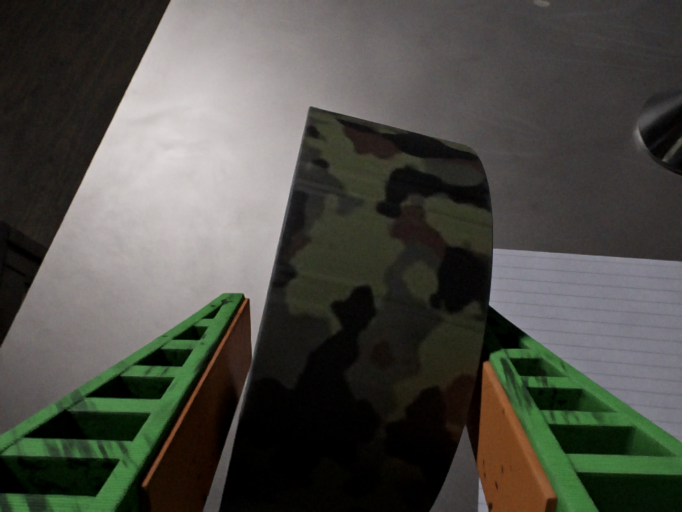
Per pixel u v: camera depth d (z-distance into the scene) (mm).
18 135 1639
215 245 377
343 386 80
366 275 82
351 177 88
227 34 434
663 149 362
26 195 1571
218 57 428
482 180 96
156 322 363
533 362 83
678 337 331
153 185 396
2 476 59
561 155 377
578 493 54
